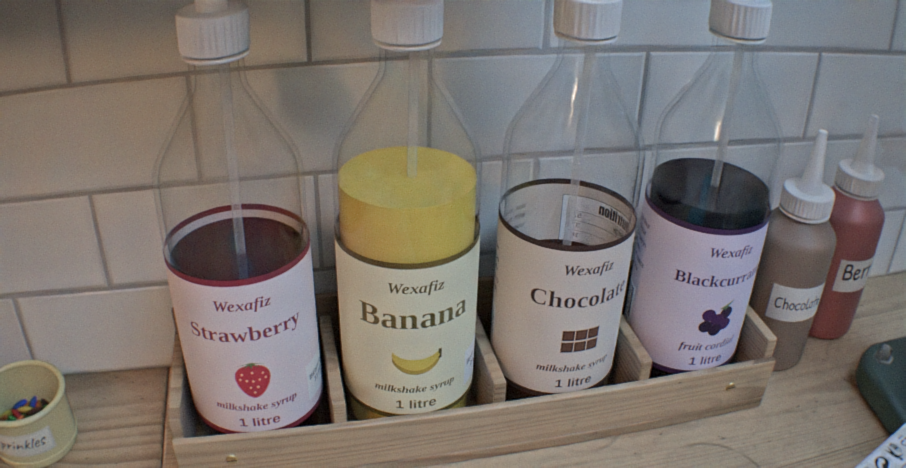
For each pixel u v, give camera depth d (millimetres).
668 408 522
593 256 452
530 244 457
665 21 519
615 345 543
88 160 479
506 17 495
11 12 420
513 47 506
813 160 518
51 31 433
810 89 573
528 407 491
